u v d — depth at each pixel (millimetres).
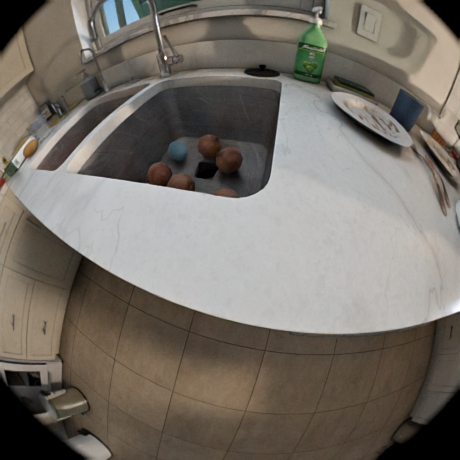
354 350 672
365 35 185
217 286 114
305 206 145
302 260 121
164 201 152
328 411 453
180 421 469
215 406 557
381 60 228
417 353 477
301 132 204
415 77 193
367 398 425
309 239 129
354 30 191
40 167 311
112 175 336
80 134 451
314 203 146
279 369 682
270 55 350
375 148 196
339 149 188
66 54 270
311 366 668
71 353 598
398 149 203
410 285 97
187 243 131
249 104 422
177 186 369
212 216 142
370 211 140
